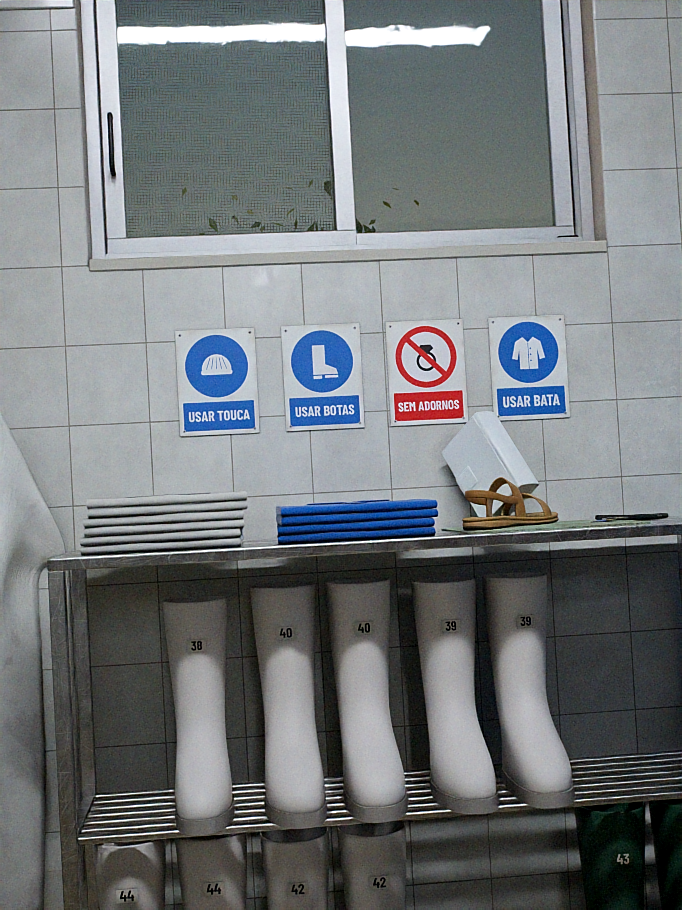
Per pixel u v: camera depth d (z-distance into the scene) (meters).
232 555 2.042
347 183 2.557
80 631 2.316
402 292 2.467
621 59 2.522
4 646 2.264
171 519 2.085
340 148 2.559
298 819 2.001
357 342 2.452
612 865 2.202
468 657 2.209
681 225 2.521
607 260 2.505
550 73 2.637
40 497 2.362
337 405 2.444
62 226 2.413
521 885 2.447
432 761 2.162
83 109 2.467
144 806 2.214
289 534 2.144
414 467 2.457
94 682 2.389
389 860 2.165
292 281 2.449
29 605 2.360
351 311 2.457
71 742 2.011
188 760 2.093
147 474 2.411
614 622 2.481
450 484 2.462
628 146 2.517
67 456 2.399
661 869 2.264
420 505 2.124
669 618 2.491
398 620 2.444
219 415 2.424
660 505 2.497
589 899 2.248
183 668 2.159
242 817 2.089
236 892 2.158
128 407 2.413
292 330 2.442
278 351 2.441
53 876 2.370
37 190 2.412
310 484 2.438
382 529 2.140
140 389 2.416
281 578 2.427
